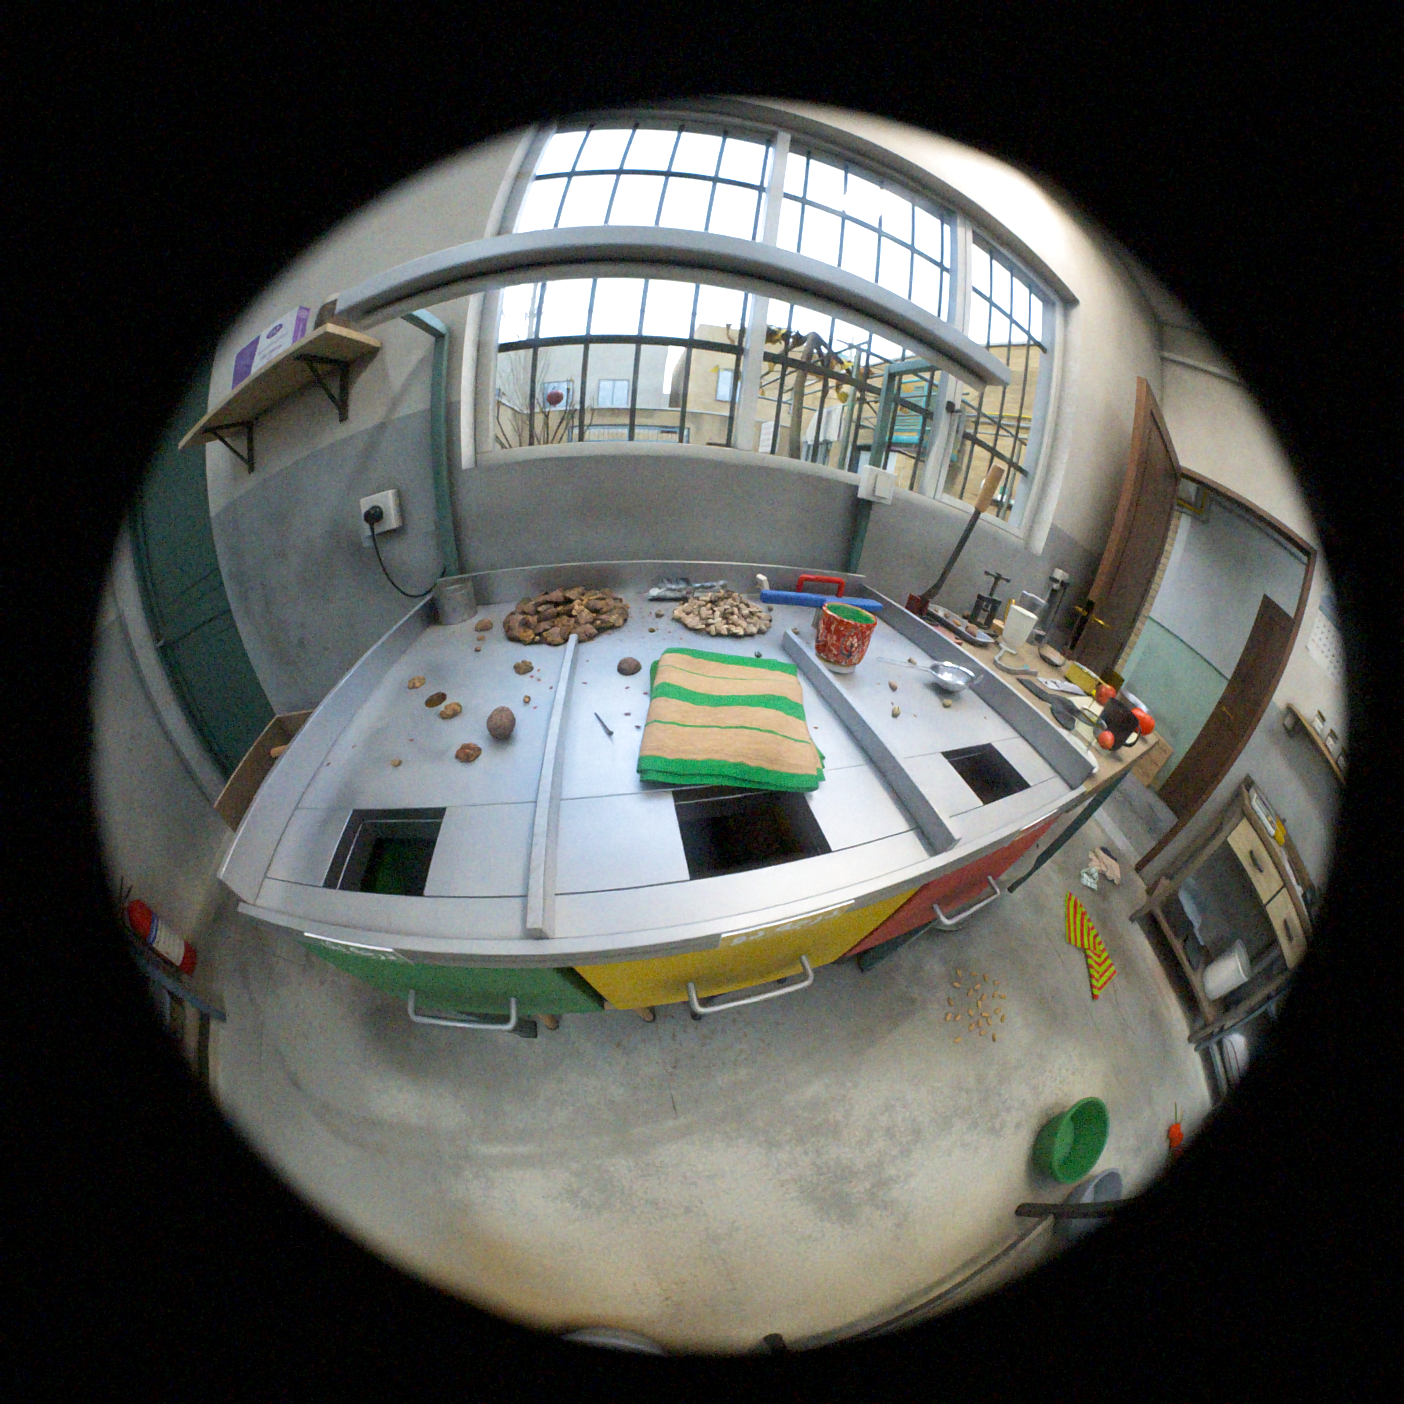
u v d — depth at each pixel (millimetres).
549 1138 444
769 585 785
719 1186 398
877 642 651
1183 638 1296
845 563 835
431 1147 296
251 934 449
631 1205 329
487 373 419
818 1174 417
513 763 318
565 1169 381
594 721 381
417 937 163
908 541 823
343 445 334
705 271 199
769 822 594
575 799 296
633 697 423
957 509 856
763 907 237
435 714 359
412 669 432
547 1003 297
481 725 355
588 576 674
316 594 494
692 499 665
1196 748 1243
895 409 703
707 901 238
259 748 477
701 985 335
